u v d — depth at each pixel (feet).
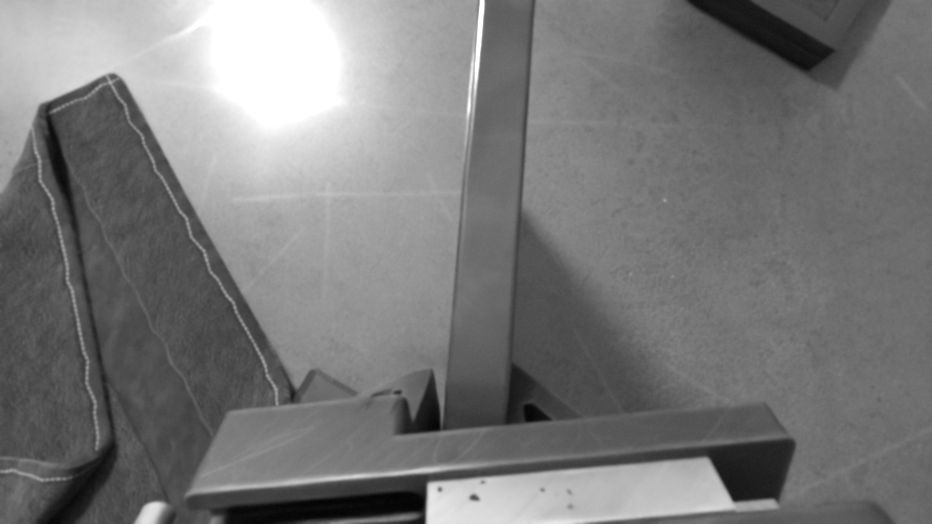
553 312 0.986
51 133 1.011
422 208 1.015
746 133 1.038
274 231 1.007
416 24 1.070
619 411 0.961
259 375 0.951
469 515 0.223
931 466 0.948
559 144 1.034
